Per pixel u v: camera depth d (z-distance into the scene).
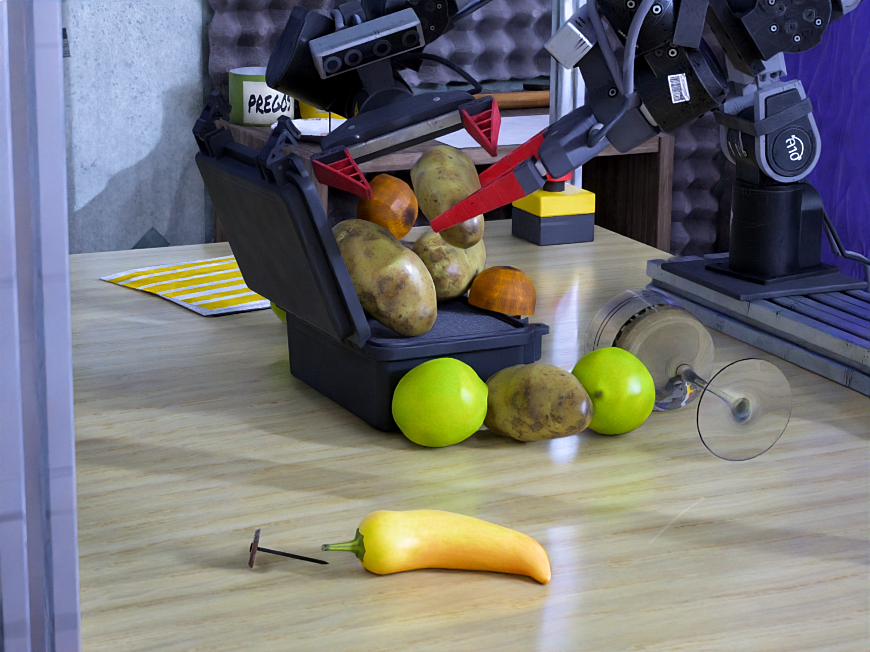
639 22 1.431
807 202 1.928
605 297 2.034
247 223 1.618
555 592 1.284
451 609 1.255
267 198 1.540
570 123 1.482
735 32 1.455
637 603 1.269
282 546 1.356
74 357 1.796
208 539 1.366
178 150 2.969
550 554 1.348
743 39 1.457
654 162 2.831
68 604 0.753
